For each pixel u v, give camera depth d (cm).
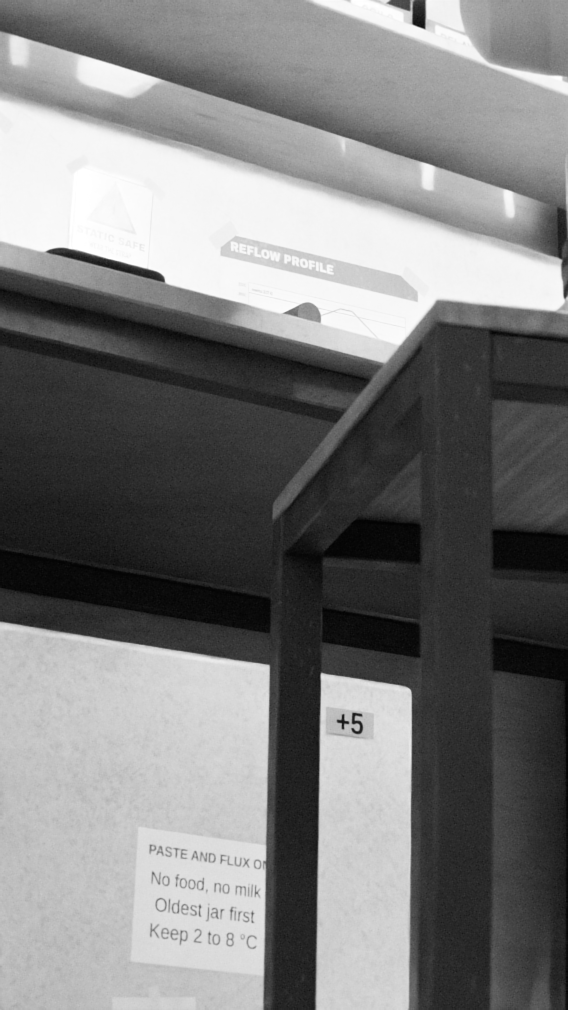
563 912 277.4
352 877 179.6
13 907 160.9
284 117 269.9
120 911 166.2
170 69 257.4
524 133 272.8
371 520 161.4
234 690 176.8
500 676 279.5
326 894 177.7
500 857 273.2
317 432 192.2
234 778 174.9
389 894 181.4
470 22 154.7
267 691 178.6
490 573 118.2
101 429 192.3
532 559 163.2
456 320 121.7
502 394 123.2
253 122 275.2
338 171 281.7
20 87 255.5
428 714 116.9
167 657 173.7
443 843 113.7
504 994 268.9
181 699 173.6
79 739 167.4
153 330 166.6
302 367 174.3
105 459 201.1
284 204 265.1
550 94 261.8
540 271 288.2
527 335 122.8
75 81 260.4
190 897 170.1
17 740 164.2
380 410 133.2
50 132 247.2
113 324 164.6
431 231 278.2
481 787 115.0
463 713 115.8
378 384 133.5
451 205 292.1
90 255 169.9
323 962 176.0
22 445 197.3
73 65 260.7
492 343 122.0
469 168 283.5
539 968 273.1
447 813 114.2
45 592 238.8
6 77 254.6
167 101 267.9
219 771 174.2
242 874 173.3
